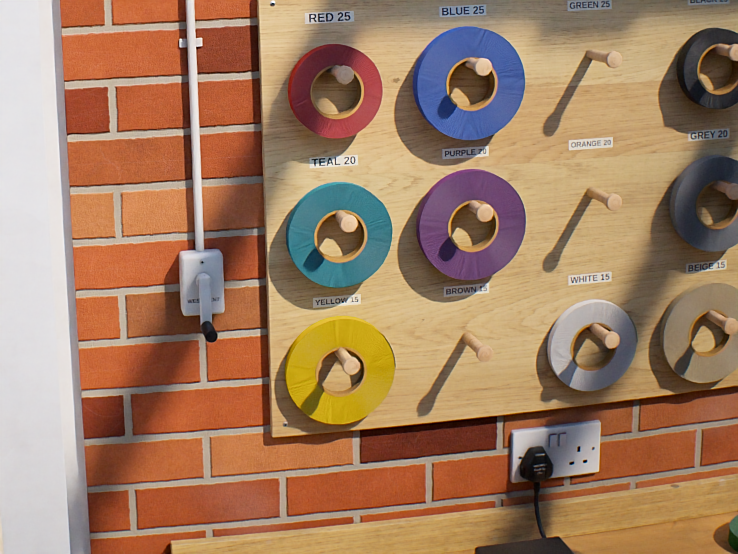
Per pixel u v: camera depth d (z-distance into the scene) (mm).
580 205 2107
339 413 2079
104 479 2092
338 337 2067
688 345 2127
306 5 2035
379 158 2068
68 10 2018
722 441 2191
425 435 2136
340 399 2077
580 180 2103
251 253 2079
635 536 2134
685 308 2120
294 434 2098
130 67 2035
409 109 2065
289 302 2076
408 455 2137
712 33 2065
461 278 2063
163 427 2093
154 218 2060
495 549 1878
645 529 2156
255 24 2046
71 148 2038
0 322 1209
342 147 2061
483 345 2024
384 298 2090
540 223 2103
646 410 2171
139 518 2104
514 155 2088
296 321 2080
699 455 2190
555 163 2096
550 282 2114
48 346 1217
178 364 2085
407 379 2107
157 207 2059
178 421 2094
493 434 2147
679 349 2126
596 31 2082
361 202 2036
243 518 2120
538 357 2125
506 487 2159
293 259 2035
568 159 2098
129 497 2099
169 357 2083
